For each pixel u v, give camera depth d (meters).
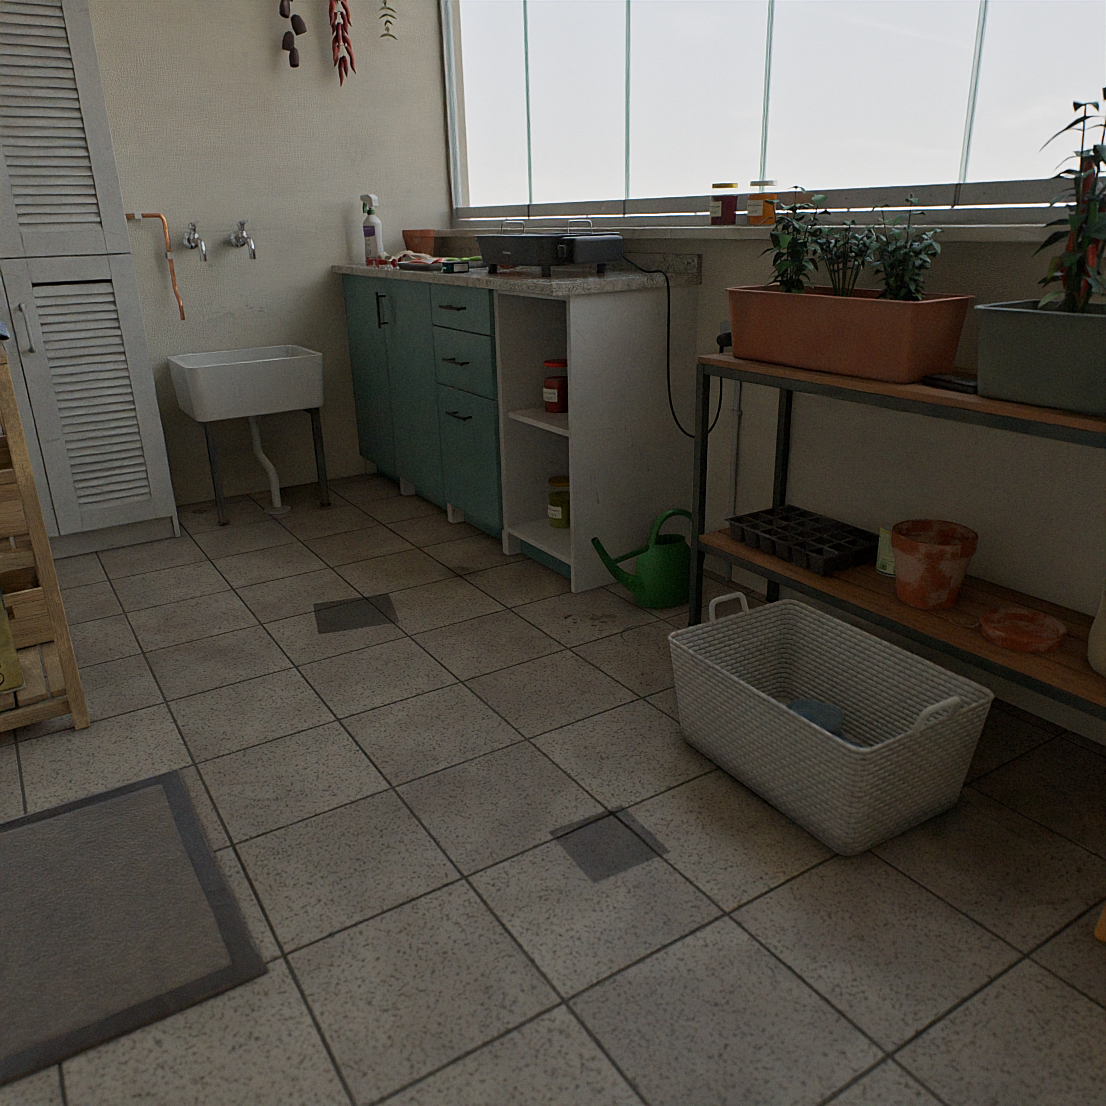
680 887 1.448
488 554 2.905
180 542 3.089
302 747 1.862
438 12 3.507
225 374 3.091
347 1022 1.220
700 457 2.190
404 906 1.424
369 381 3.565
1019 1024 1.191
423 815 1.640
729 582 2.637
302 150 3.383
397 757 1.819
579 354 2.367
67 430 2.850
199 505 3.493
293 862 1.528
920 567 1.771
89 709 2.031
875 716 1.778
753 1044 1.172
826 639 1.869
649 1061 1.152
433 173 3.674
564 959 1.314
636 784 1.713
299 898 1.446
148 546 3.058
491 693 2.055
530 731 1.899
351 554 2.937
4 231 2.617
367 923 1.391
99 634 2.405
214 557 2.941
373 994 1.263
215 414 3.118
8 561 1.790
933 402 1.621
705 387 2.136
